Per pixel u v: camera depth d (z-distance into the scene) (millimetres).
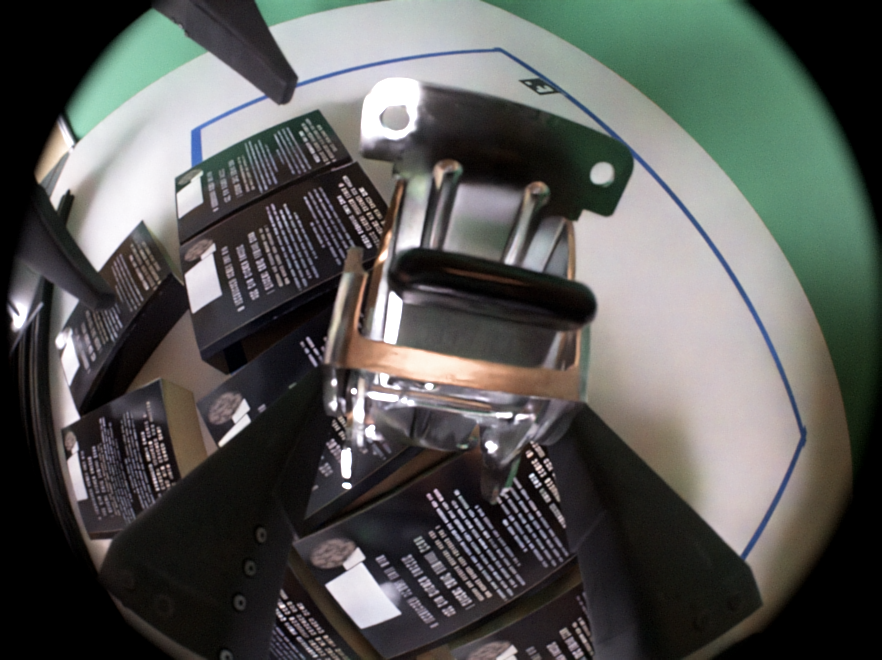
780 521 215
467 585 157
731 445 252
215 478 52
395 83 60
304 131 278
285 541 57
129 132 347
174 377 221
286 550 57
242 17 51
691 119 464
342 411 86
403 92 61
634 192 366
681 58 389
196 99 379
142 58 340
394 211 73
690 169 427
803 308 362
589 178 73
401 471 222
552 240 86
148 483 146
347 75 407
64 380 186
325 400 75
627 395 262
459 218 83
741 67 283
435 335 65
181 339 234
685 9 290
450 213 82
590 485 66
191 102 376
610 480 64
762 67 238
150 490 145
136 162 313
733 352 296
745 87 305
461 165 74
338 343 65
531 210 79
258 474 57
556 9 543
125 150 325
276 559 51
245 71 65
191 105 371
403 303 62
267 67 62
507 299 51
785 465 246
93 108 320
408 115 370
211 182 245
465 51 477
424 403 92
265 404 183
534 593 159
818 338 345
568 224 81
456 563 161
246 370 189
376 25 519
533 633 143
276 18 521
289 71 65
